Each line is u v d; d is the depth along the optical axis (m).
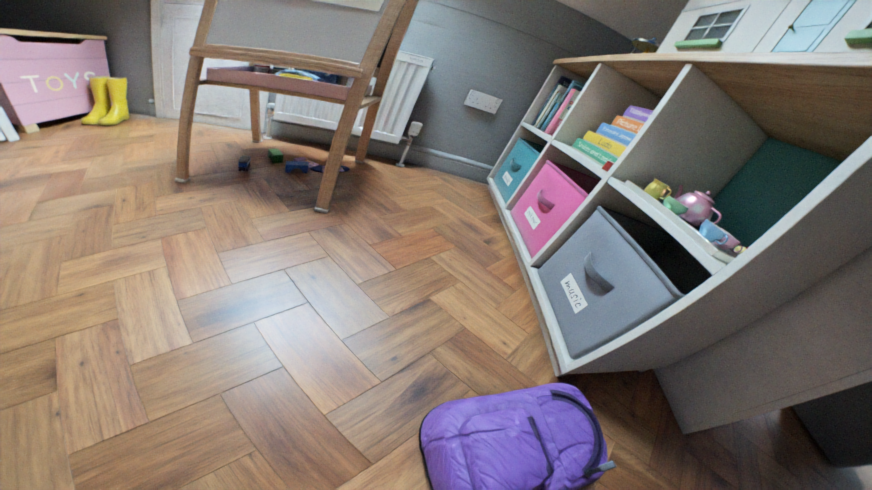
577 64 0.743
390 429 0.343
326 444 0.293
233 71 0.523
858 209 0.162
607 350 0.399
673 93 0.375
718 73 0.302
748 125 0.393
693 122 0.412
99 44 0.621
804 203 0.175
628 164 0.501
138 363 0.270
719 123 0.404
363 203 0.864
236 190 0.710
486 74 0.986
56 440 0.141
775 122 0.323
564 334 0.537
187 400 0.266
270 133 1.141
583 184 0.903
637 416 0.456
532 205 0.856
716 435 0.428
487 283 0.720
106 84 0.710
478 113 1.123
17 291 0.233
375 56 0.536
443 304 0.610
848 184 0.139
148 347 0.297
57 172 0.466
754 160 0.442
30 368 0.178
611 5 0.655
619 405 0.477
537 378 0.501
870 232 0.191
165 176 0.646
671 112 0.404
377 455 0.300
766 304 0.331
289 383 0.355
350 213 0.795
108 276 0.349
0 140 0.430
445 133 1.197
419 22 0.817
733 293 0.283
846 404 0.407
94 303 0.299
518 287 0.746
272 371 0.362
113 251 0.392
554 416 0.323
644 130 0.444
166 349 0.310
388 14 0.474
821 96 0.178
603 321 0.452
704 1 0.313
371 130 0.987
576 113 0.730
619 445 0.385
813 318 0.288
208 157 0.812
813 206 0.166
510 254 0.879
